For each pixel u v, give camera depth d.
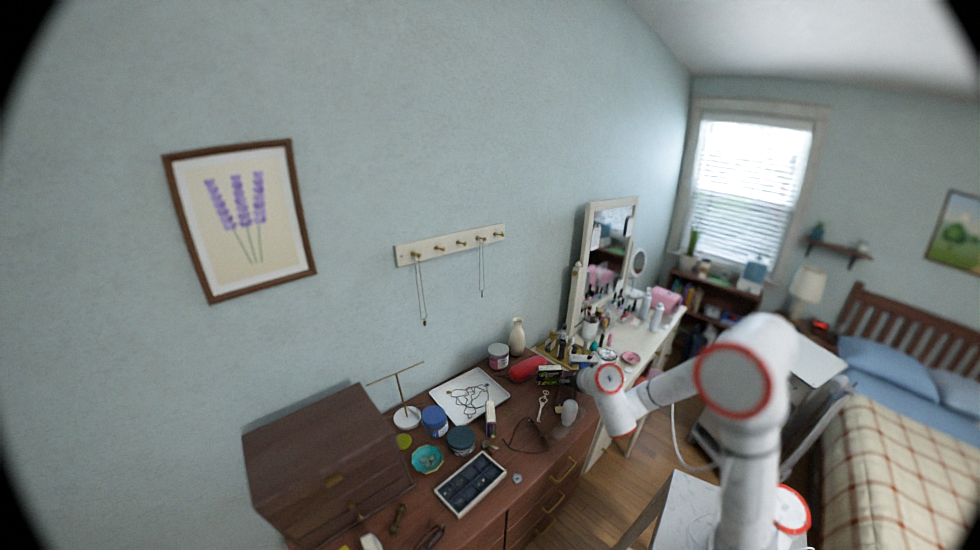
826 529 0.705
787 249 1.782
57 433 0.253
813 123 1.393
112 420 0.338
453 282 0.907
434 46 0.598
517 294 1.157
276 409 0.615
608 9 0.965
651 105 1.493
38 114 0.164
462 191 0.815
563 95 0.963
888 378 1.077
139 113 0.279
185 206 0.377
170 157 0.331
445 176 0.760
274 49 0.390
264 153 0.447
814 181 1.505
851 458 0.818
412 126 0.645
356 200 0.618
